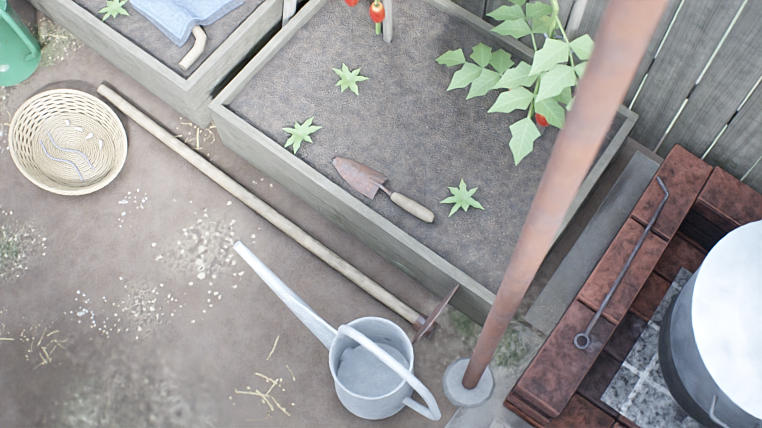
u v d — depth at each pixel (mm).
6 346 2061
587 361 1790
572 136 757
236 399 2007
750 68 1723
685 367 1599
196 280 2135
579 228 2184
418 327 2036
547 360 1796
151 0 2231
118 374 2032
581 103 706
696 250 2103
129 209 2220
